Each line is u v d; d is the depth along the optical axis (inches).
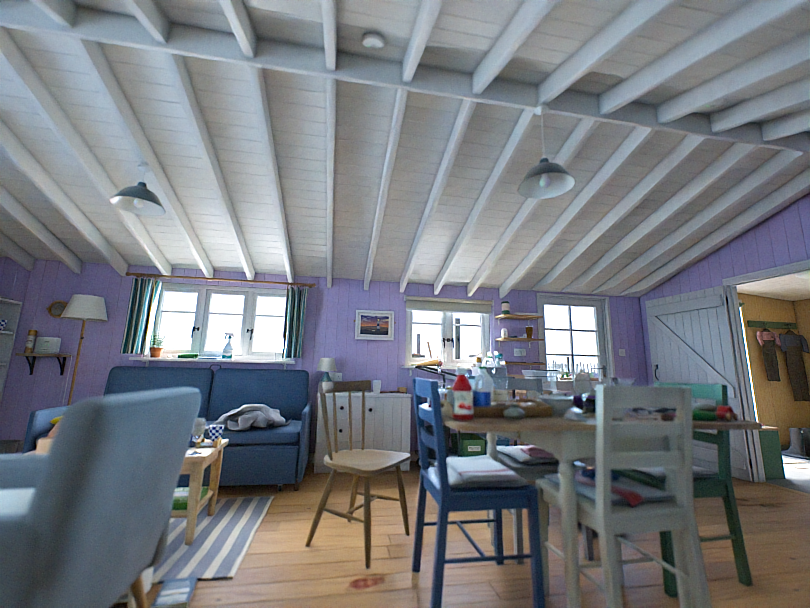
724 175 113.40
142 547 48.67
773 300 203.04
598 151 103.55
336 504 102.18
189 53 71.54
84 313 129.36
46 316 137.82
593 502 55.84
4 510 40.89
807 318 198.72
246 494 108.59
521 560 72.67
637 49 69.56
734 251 143.44
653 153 104.83
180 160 101.70
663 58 70.48
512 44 63.10
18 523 31.73
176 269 149.17
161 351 139.90
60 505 32.48
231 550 74.95
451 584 65.18
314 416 148.84
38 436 102.19
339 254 144.91
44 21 67.23
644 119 89.51
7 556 30.59
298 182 110.35
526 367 169.35
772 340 194.02
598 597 62.34
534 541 59.54
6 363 130.88
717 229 137.81
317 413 149.24
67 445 33.20
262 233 131.56
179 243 135.27
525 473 76.53
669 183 115.74
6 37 72.25
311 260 148.08
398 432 138.61
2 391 129.64
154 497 48.89
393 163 99.04
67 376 135.63
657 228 136.40
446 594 62.29
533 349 171.58
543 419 60.30
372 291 162.48
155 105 87.13
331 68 75.44
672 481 59.50
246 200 116.45
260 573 67.35
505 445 136.03
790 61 63.61
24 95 83.96
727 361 141.96
